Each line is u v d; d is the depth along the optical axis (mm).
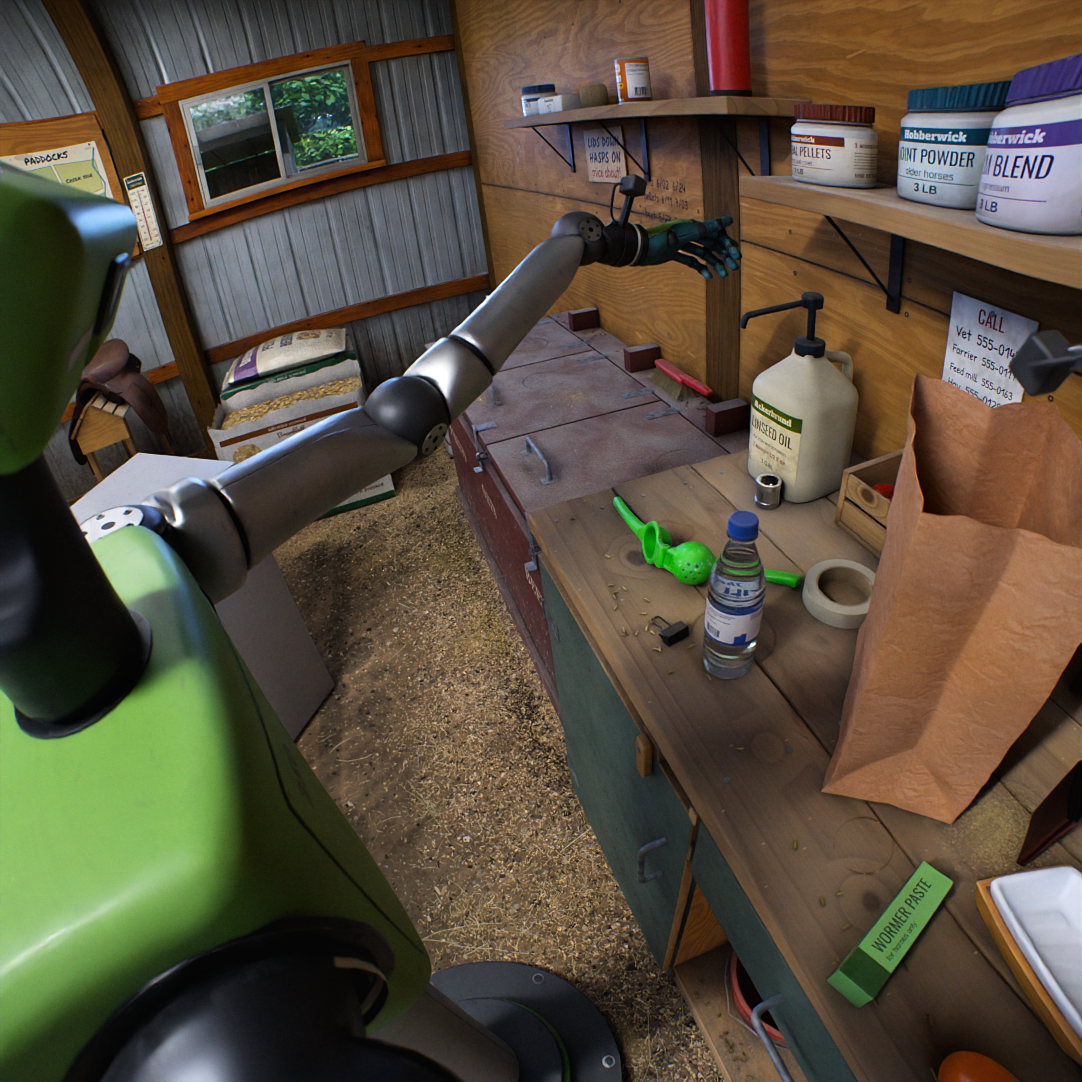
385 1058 150
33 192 102
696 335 1530
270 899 175
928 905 419
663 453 1381
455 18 2452
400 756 1736
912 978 406
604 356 1877
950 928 431
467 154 2989
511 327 704
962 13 581
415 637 2129
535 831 1504
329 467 561
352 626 2206
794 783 594
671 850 765
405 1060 152
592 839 1467
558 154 1833
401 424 639
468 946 1260
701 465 1104
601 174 1694
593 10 1349
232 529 470
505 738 1755
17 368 106
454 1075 154
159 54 2230
